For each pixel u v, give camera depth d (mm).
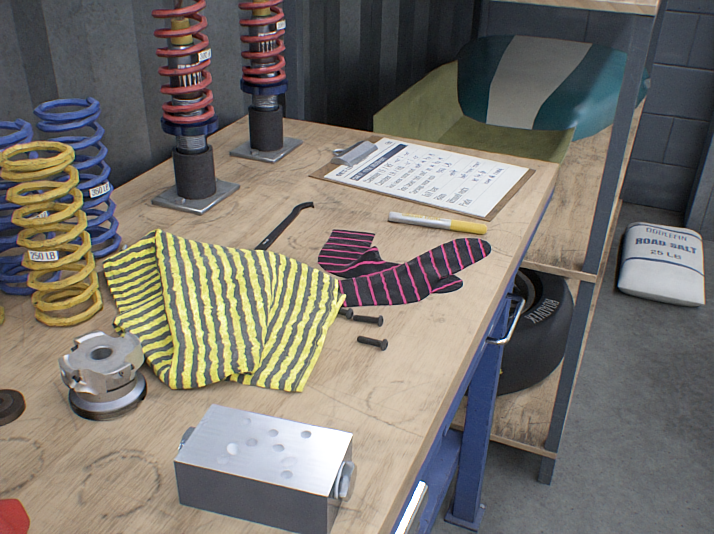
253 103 1232
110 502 595
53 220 739
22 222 738
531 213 1087
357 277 906
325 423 682
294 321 800
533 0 1250
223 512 585
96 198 903
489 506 1689
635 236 2677
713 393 2062
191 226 1025
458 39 2973
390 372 750
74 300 792
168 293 781
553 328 1821
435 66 2753
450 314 846
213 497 579
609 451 1853
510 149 2011
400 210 1085
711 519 1671
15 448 645
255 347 736
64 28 1025
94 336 703
